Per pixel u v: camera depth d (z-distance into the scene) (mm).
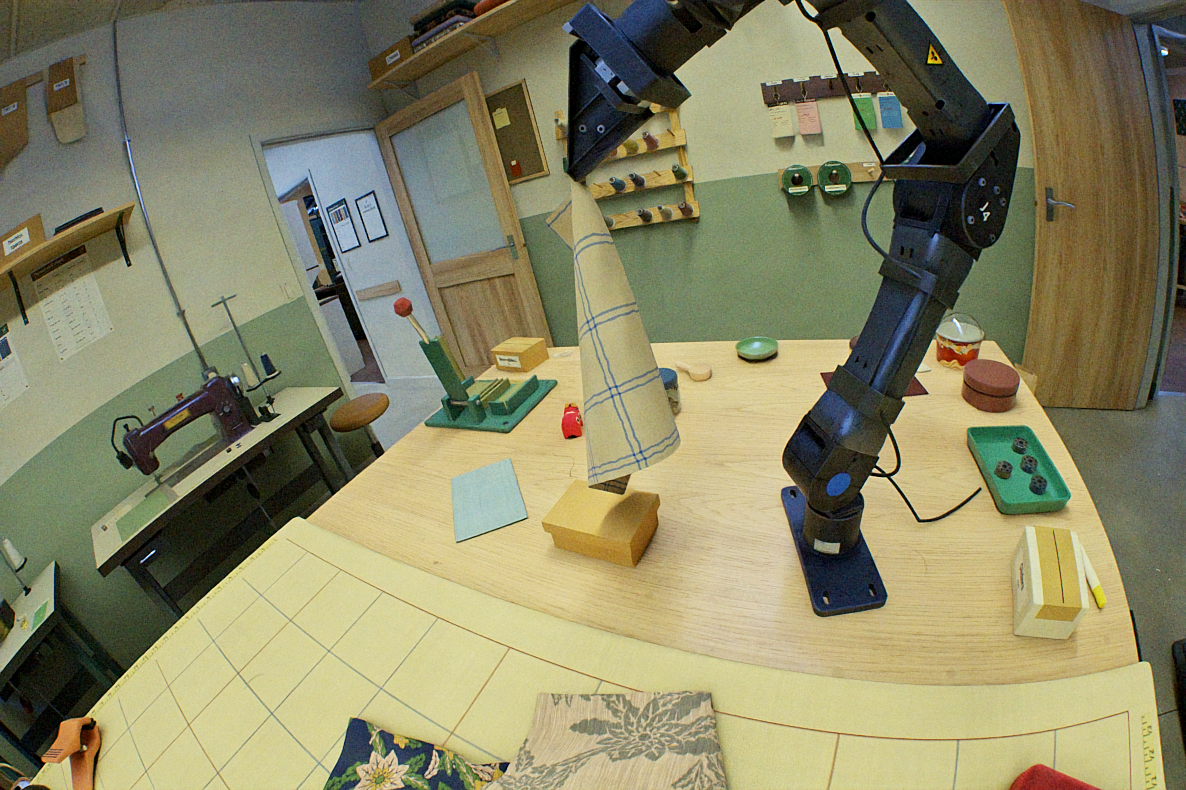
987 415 502
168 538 1556
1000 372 505
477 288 2795
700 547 482
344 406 2217
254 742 323
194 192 1590
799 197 1800
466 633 428
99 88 989
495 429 847
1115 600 191
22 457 944
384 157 2554
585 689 345
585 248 343
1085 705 134
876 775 204
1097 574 229
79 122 945
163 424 1309
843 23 219
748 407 708
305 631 464
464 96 2121
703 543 486
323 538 634
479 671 383
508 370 1132
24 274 895
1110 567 222
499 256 2581
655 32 225
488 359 3071
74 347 1174
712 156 1890
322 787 281
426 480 757
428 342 803
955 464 453
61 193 993
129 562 1011
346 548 600
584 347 374
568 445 748
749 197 1912
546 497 638
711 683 320
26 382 967
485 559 551
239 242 1840
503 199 2369
